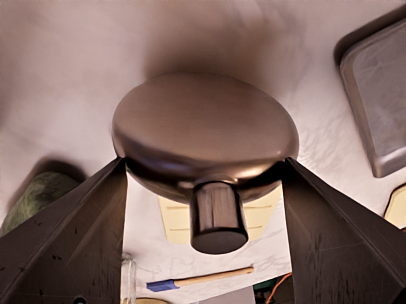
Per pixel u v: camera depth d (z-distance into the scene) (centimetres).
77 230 5.2
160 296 51.2
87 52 10.1
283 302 203.4
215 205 7.5
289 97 15.2
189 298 55.4
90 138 15.0
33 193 13.8
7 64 8.9
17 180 16.2
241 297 123.1
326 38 11.6
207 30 10.6
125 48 10.5
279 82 14.1
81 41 9.4
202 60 12.1
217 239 7.5
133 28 9.7
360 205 6.3
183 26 10.2
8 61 8.8
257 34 11.2
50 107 12.1
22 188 17.1
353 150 20.5
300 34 11.4
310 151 20.0
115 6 8.5
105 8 8.4
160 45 10.9
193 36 10.8
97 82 11.7
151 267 36.3
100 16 8.7
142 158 8.0
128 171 8.8
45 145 14.3
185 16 9.8
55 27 8.4
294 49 12.2
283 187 9.8
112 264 7.4
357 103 15.5
